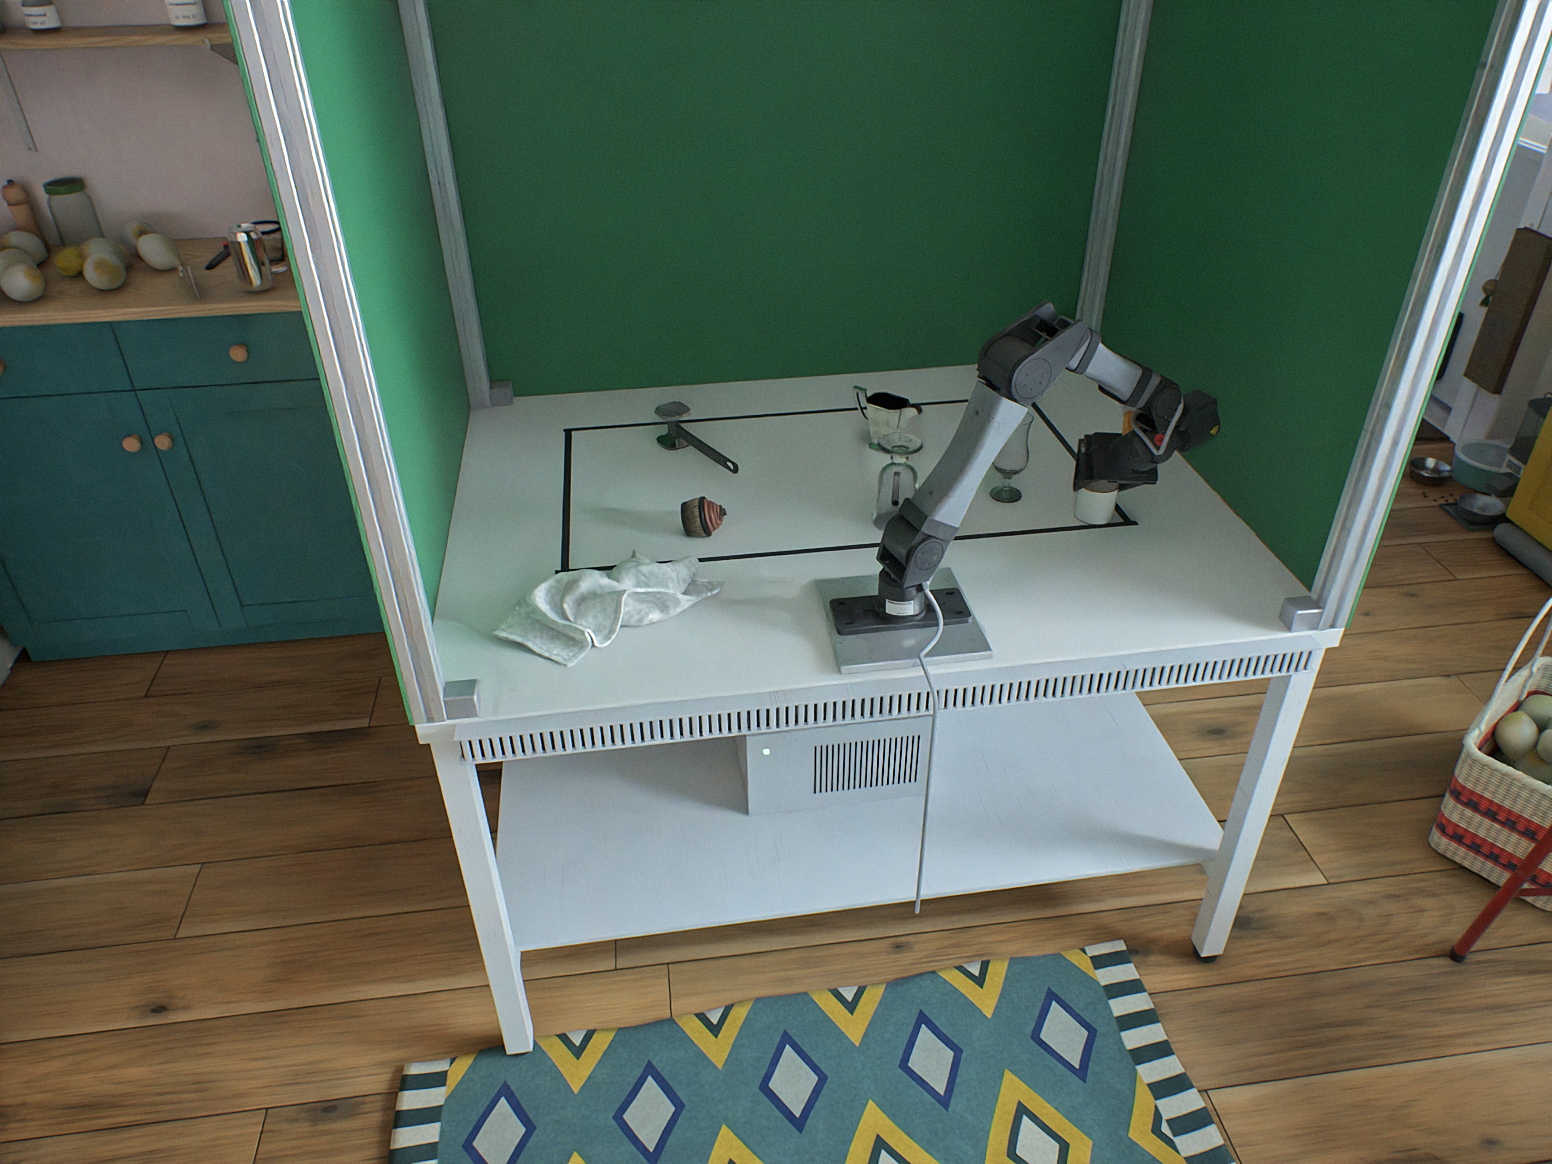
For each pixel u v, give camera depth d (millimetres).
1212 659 1506
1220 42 1731
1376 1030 1867
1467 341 3687
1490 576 2970
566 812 1971
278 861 2183
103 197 2539
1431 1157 1690
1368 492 1426
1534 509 2982
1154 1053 1823
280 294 2287
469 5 1807
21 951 2013
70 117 2441
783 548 1733
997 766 2060
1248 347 1731
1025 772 2046
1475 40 1229
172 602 2630
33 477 2413
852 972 1966
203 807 2303
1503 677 2031
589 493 1878
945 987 1928
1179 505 1834
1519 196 3423
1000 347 1415
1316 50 1502
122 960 1996
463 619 1585
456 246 1976
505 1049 1836
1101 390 1542
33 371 2279
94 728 2506
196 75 2430
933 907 2082
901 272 2171
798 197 2059
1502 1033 1861
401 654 1338
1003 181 2101
